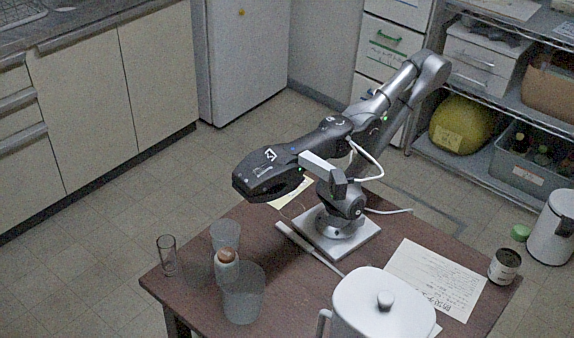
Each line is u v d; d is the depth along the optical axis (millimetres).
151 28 2210
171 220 2303
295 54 2947
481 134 2468
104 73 2130
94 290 2025
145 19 2165
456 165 2648
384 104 1150
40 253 2144
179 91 2508
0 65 1753
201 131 2767
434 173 2598
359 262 1276
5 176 1996
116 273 2087
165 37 2291
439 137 2535
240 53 2578
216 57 2463
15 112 1909
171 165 2564
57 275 2069
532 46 2218
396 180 2549
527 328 1978
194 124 2745
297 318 1156
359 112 1136
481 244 2273
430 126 2591
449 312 1180
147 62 2276
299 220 1346
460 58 2264
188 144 2685
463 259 1296
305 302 1187
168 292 1192
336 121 1102
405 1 2269
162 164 2567
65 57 1963
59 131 2090
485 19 2299
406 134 2654
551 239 2120
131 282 2059
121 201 2375
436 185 2535
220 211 2354
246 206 1398
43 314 1941
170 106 2507
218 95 2598
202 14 2371
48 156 2104
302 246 1293
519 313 2025
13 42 1764
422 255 1298
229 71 2576
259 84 2815
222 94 2614
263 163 1009
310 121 2868
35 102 1952
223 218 1364
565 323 2000
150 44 2244
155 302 1997
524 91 2173
